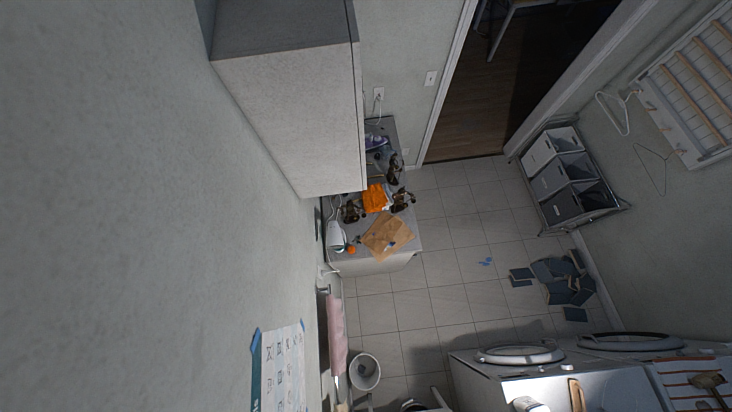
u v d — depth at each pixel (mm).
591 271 2245
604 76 1844
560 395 1190
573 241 2394
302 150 812
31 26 221
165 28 392
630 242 1900
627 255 1934
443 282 2336
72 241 230
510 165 2742
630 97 1777
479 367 1528
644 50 1662
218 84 534
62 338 214
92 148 258
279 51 506
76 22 259
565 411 1167
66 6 252
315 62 535
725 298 1435
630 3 1435
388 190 1704
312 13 545
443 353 2127
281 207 855
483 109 3041
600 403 1171
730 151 1311
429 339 2171
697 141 1453
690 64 1450
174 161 373
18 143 202
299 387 797
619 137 1882
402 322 2233
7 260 187
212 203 456
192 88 441
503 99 3079
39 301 202
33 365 194
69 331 219
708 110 1400
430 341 2165
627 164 1851
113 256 266
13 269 190
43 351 201
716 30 1335
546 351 1557
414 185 2721
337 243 1346
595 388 1192
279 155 822
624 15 1472
